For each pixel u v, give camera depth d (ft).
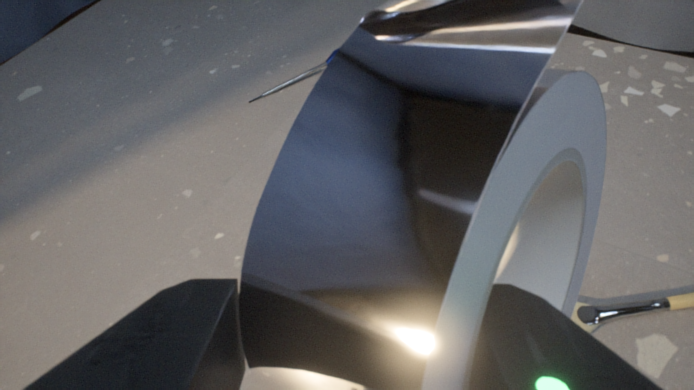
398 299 0.235
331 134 0.297
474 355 0.290
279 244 0.293
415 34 0.315
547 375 0.234
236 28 1.597
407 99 0.280
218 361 0.276
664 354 0.770
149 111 1.350
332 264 0.264
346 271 0.258
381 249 0.247
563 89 0.289
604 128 0.408
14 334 0.926
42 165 1.249
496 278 0.496
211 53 1.512
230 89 1.375
